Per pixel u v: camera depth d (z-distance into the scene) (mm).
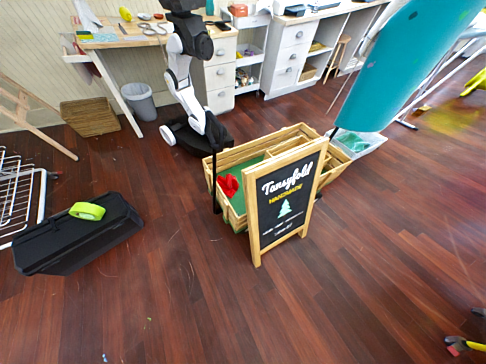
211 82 1705
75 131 1785
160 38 1313
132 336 905
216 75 1681
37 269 872
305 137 1251
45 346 893
